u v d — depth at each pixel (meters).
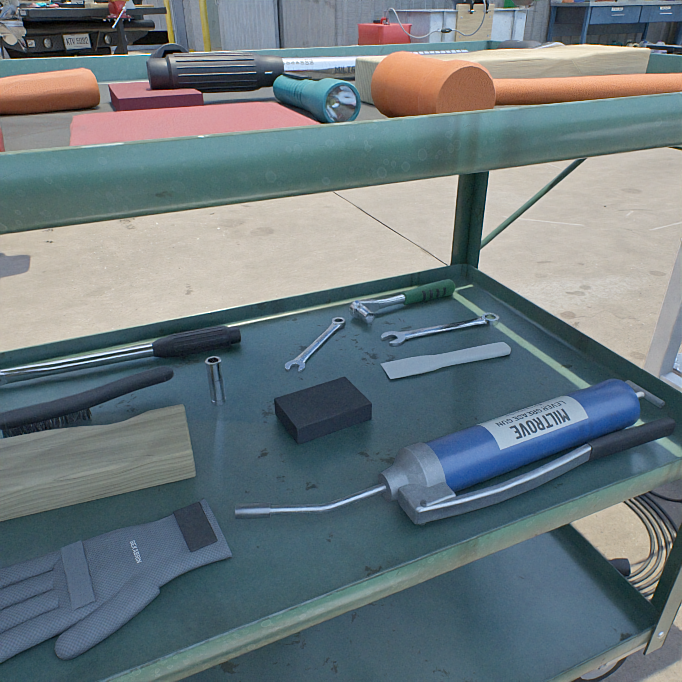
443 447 0.587
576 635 0.820
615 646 0.774
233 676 0.775
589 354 0.834
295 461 0.655
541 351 0.855
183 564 0.522
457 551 0.520
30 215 0.260
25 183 0.254
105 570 0.512
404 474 0.572
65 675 0.449
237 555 0.545
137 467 0.606
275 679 0.771
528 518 0.542
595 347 0.820
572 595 0.875
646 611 0.837
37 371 0.786
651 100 0.373
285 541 0.558
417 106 0.406
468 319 0.943
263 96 0.603
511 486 0.568
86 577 0.501
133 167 0.268
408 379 0.795
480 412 0.730
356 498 0.563
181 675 0.445
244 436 0.694
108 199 0.270
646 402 0.745
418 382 0.788
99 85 0.696
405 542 0.556
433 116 0.318
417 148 0.322
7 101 0.503
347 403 0.706
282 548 0.551
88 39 6.275
